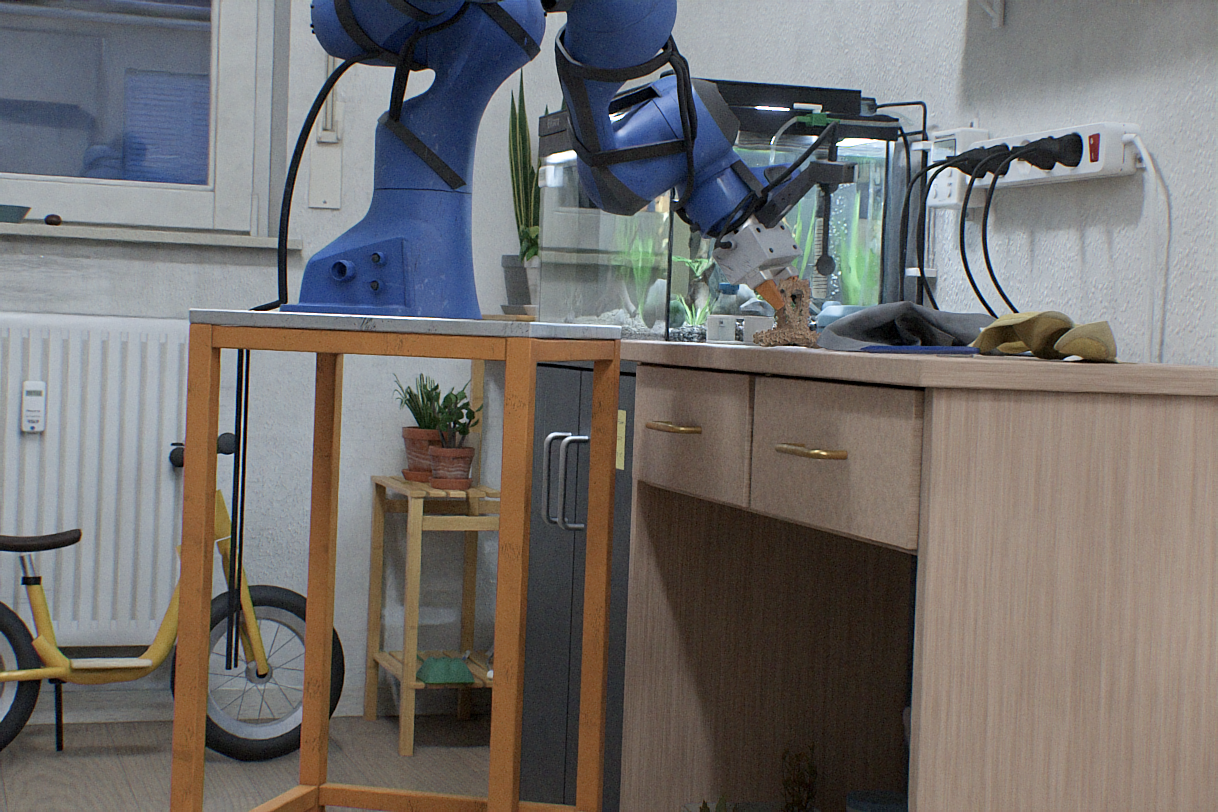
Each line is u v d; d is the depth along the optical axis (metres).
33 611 3.577
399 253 2.307
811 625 2.654
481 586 4.192
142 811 3.294
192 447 2.243
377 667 4.078
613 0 2.066
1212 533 1.904
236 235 4.220
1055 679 1.864
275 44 4.214
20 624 3.562
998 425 1.838
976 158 2.438
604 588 2.494
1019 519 1.847
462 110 2.328
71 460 3.834
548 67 4.190
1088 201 2.345
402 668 3.772
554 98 4.196
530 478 2.170
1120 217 2.281
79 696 3.959
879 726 2.687
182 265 3.994
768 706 2.641
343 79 4.070
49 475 3.824
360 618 4.122
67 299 3.935
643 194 2.323
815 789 2.664
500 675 2.162
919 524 1.836
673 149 2.292
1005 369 1.821
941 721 1.833
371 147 4.091
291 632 4.083
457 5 2.312
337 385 2.583
